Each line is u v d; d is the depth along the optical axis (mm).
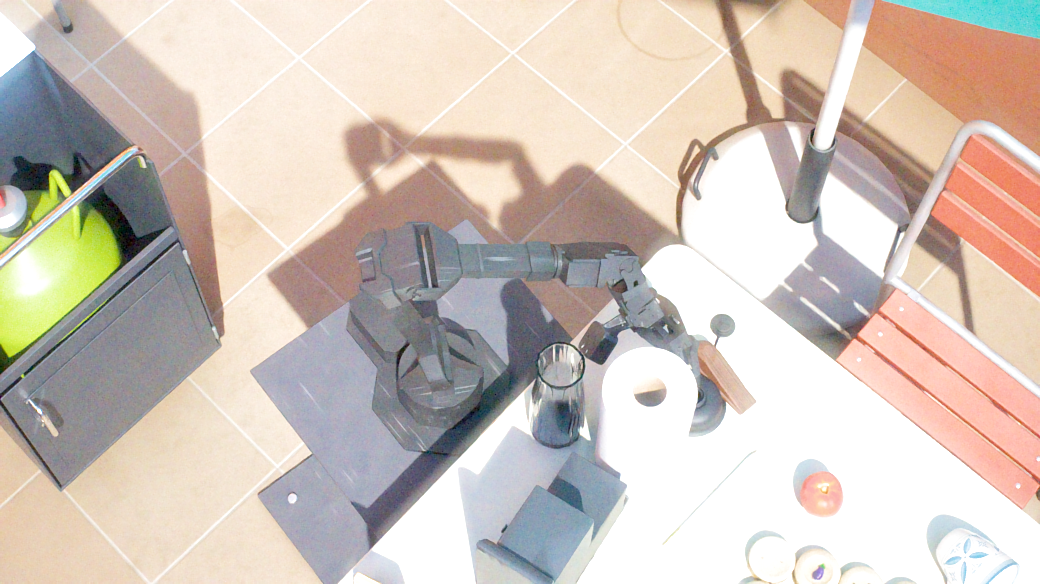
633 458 2161
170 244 2818
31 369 2777
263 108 3457
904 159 3402
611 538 2263
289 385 2513
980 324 3232
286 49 3524
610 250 2201
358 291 3265
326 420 2487
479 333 2552
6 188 2577
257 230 3327
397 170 3388
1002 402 2670
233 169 3391
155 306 2803
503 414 2346
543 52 3519
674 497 2289
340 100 3465
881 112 3453
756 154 3302
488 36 3537
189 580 3000
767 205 3240
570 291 3265
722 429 2334
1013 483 2607
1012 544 2255
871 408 2348
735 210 3242
